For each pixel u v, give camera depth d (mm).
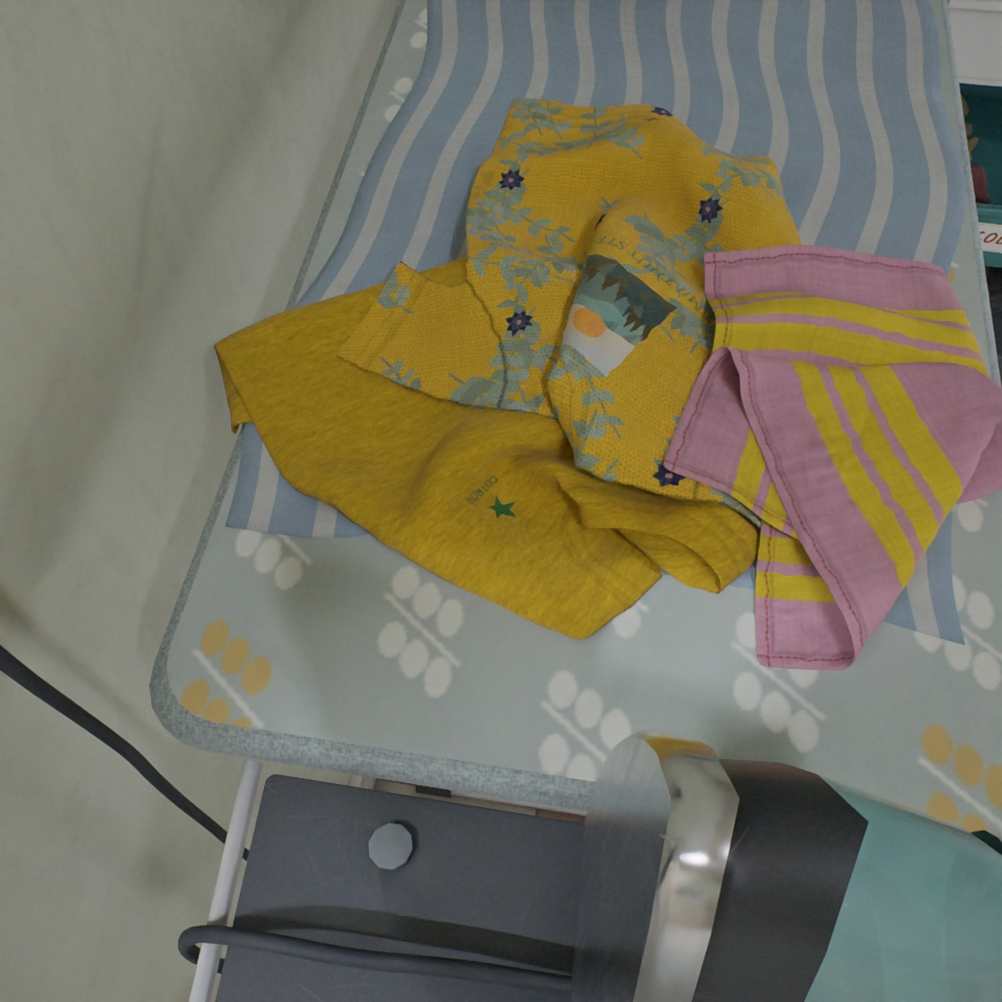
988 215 1270
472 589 411
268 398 470
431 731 388
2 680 428
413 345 484
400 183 558
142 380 520
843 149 570
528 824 387
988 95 1527
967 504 441
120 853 568
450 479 425
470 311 483
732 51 621
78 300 449
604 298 465
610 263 479
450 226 540
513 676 400
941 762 379
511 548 419
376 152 573
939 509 419
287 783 397
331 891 375
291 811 391
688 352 463
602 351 449
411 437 459
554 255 521
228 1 565
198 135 549
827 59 615
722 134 578
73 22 417
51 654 465
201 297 580
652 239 510
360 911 371
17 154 391
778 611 413
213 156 572
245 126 612
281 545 434
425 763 384
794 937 120
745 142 574
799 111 589
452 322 484
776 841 113
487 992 356
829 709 391
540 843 383
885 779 376
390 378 476
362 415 465
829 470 434
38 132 403
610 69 613
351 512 428
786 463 434
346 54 796
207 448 618
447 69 614
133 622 546
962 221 536
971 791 373
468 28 637
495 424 439
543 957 362
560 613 404
